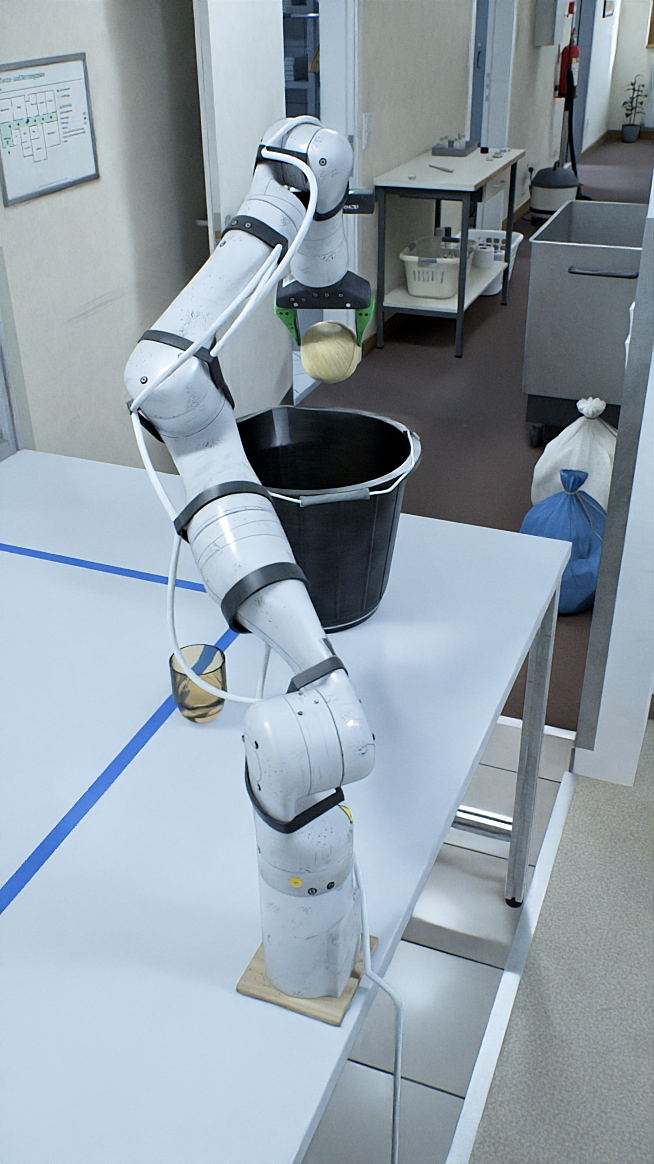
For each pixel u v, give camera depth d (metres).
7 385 2.185
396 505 1.570
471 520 3.889
